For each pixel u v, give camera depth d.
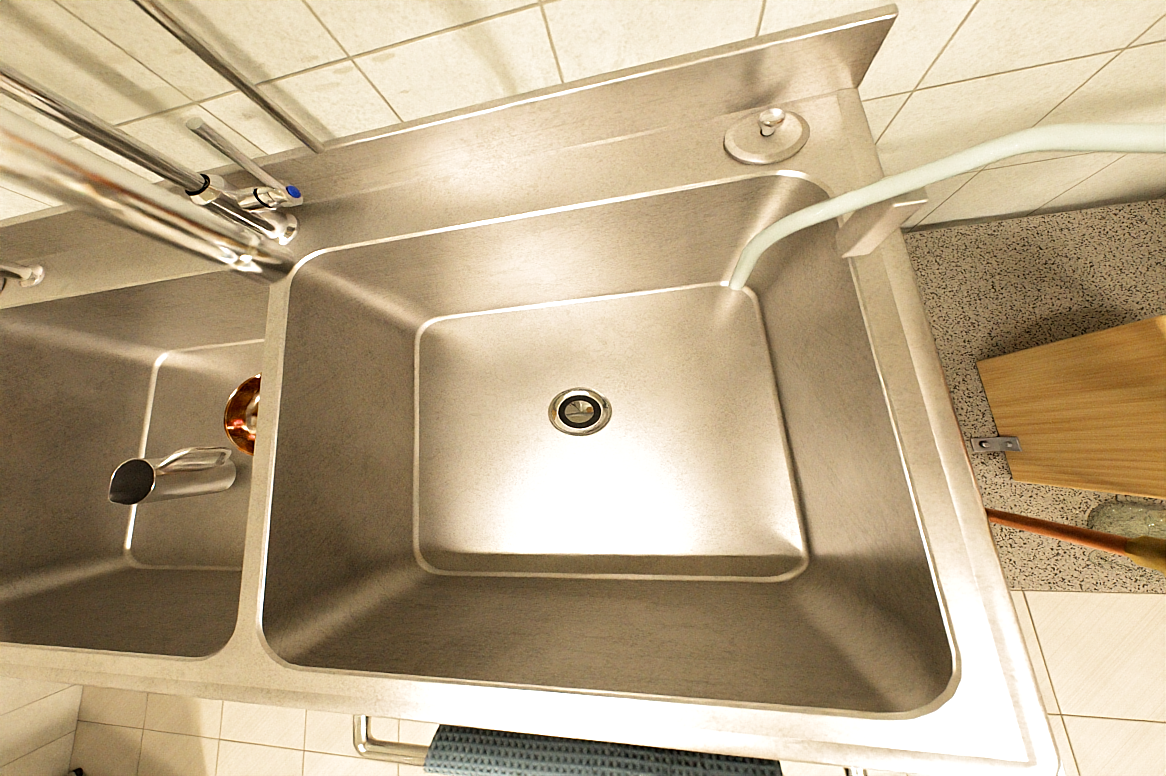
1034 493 0.471
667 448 0.509
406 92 0.326
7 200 0.433
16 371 0.581
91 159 0.119
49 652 0.395
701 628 0.361
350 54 0.293
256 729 1.267
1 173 0.110
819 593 0.398
